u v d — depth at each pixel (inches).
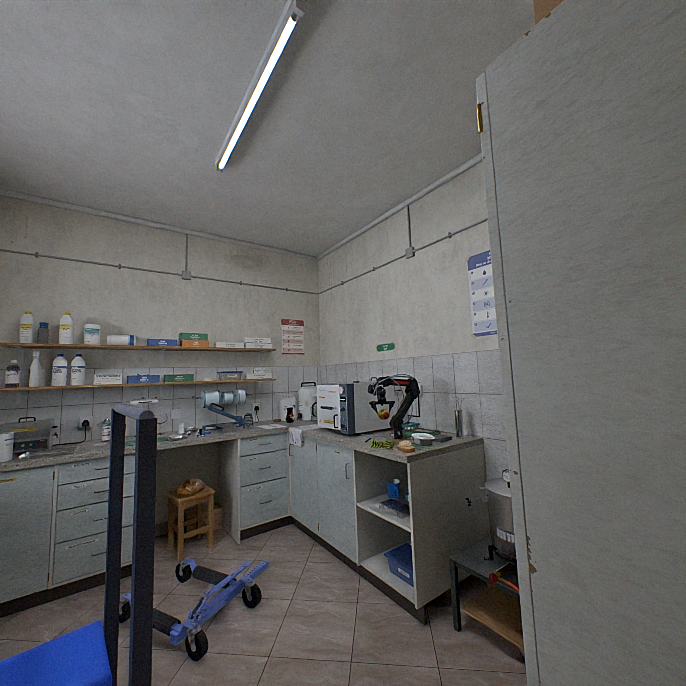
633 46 15.04
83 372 101.54
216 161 87.69
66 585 82.27
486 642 63.62
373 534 87.91
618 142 15.39
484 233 89.71
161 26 55.20
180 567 86.32
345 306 143.16
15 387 96.34
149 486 36.33
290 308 152.69
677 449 13.48
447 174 98.35
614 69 15.60
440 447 77.77
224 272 136.38
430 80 67.18
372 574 82.43
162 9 52.70
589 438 15.98
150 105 70.80
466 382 92.54
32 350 99.56
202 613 69.25
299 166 92.96
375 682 56.15
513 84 19.64
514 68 19.62
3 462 78.41
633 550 14.51
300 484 110.97
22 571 76.72
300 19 54.89
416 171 97.17
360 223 128.98
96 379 102.41
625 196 15.12
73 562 82.09
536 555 17.79
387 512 79.31
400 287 115.70
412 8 53.84
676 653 13.33
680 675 13.22
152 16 53.65
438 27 56.94
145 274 119.37
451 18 55.57
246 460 109.70
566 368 16.88
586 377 16.15
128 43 57.77
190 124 76.41
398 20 55.59
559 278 17.27
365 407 99.75
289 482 117.70
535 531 17.87
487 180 20.93
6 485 76.67
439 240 101.49
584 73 16.62
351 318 139.24
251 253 144.26
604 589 15.32
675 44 13.90
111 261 113.72
